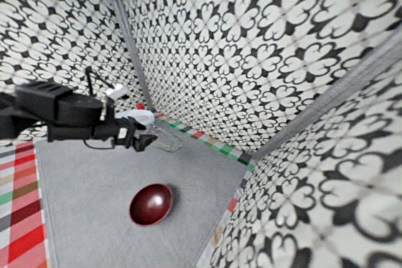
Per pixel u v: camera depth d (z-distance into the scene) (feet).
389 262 0.222
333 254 0.298
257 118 1.448
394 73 0.567
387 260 0.225
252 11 0.903
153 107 3.269
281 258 0.407
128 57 2.192
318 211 0.411
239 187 1.403
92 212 1.084
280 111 1.228
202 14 1.126
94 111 0.530
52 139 0.535
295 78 0.989
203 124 2.260
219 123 1.950
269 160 1.311
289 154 0.959
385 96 0.514
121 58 2.120
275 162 1.106
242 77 1.256
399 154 0.325
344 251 0.284
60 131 0.524
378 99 0.538
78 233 0.951
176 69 1.800
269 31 0.913
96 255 0.853
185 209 1.155
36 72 1.527
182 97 2.146
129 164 1.595
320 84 0.917
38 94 0.390
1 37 1.231
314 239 0.360
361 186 0.351
